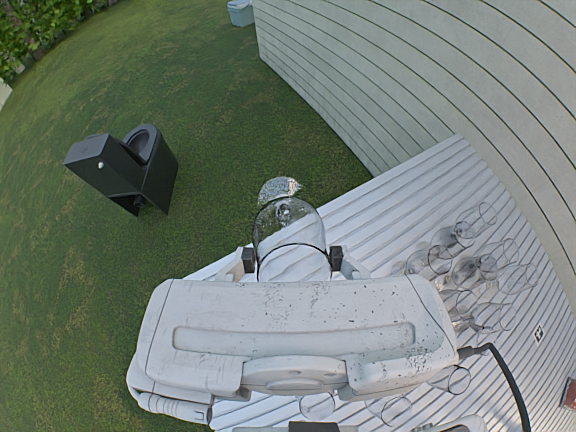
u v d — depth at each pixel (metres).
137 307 1.390
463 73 0.657
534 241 0.544
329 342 0.113
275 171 1.773
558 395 0.298
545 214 0.559
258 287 0.145
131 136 1.498
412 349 0.099
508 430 0.307
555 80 0.335
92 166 0.995
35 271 1.502
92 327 1.316
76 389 1.085
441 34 0.634
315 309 0.129
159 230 1.623
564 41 0.237
